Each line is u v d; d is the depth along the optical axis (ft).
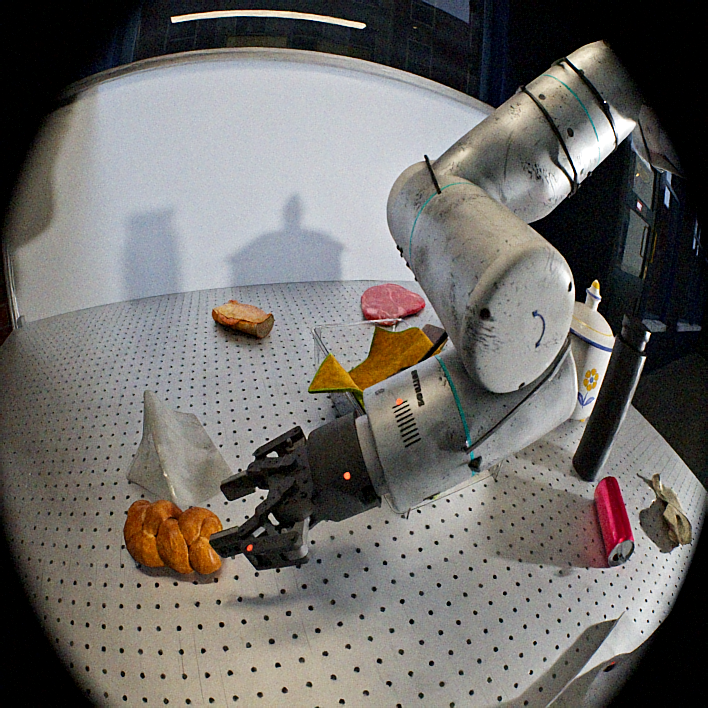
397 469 0.871
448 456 0.865
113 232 2.551
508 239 0.631
